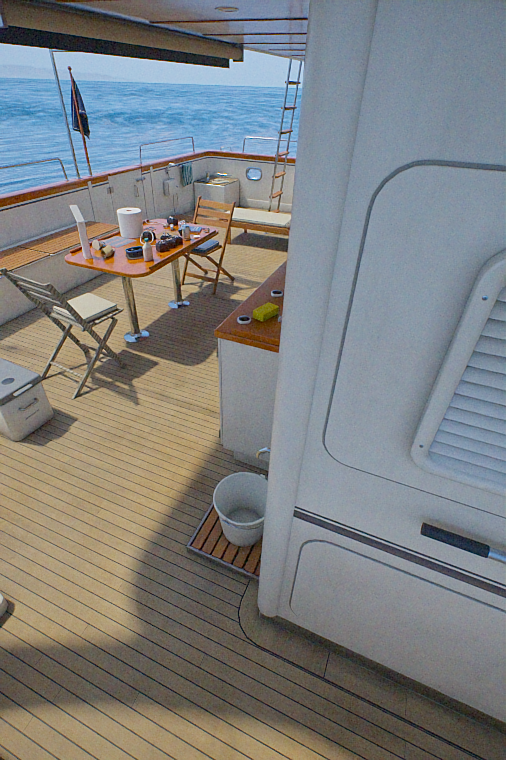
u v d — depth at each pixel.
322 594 1.329
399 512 0.968
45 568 1.805
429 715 1.417
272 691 1.462
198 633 1.609
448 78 0.497
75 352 3.244
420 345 0.701
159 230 3.559
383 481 0.931
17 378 2.376
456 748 1.349
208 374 3.050
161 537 1.944
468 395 0.679
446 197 0.562
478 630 1.095
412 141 0.547
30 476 2.220
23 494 2.123
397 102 0.530
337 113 0.548
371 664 1.481
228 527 1.768
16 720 1.375
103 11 1.937
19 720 1.375
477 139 0.518
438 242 0.598
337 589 1.273
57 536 1.933
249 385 1.948
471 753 1.339
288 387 0.862
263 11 1.792
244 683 1.479
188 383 2.951
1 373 2.411
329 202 0.619
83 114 4.496
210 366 3.137
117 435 2.496
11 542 1.901
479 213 0.557
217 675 1.496
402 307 0.676
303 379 0.836
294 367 0.823
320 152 0.582
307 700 1.443
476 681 1.246
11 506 2.061
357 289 0.690
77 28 1.869
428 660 1.292
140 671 1.500
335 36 0.502
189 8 1.782
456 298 0.633
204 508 2.084
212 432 2.542
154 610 1.674
